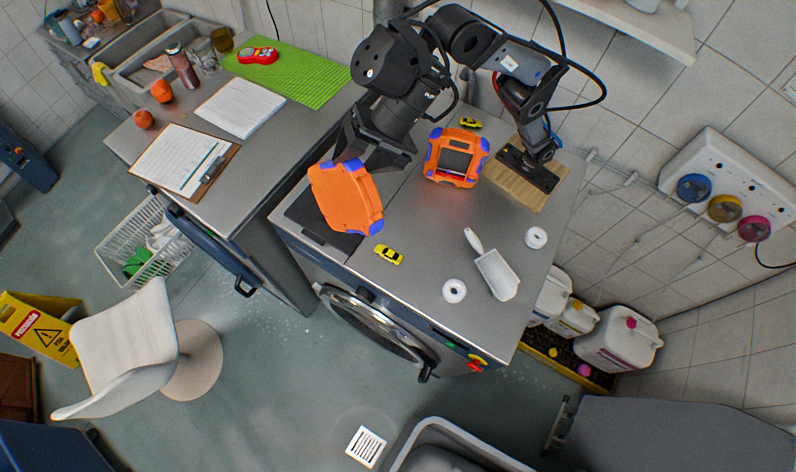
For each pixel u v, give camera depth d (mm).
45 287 1749
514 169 904
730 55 567
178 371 1583
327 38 1279
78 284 1777
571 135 1024
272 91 1067
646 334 1276
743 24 500
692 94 695
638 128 864
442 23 378
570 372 1555
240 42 1209
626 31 502
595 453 1098
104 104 2190
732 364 887
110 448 1367
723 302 1080
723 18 522
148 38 1703
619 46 728
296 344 1694
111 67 1594
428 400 1585
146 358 1168
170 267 1803
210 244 1082
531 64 467
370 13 1075
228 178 897
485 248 818
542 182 885
